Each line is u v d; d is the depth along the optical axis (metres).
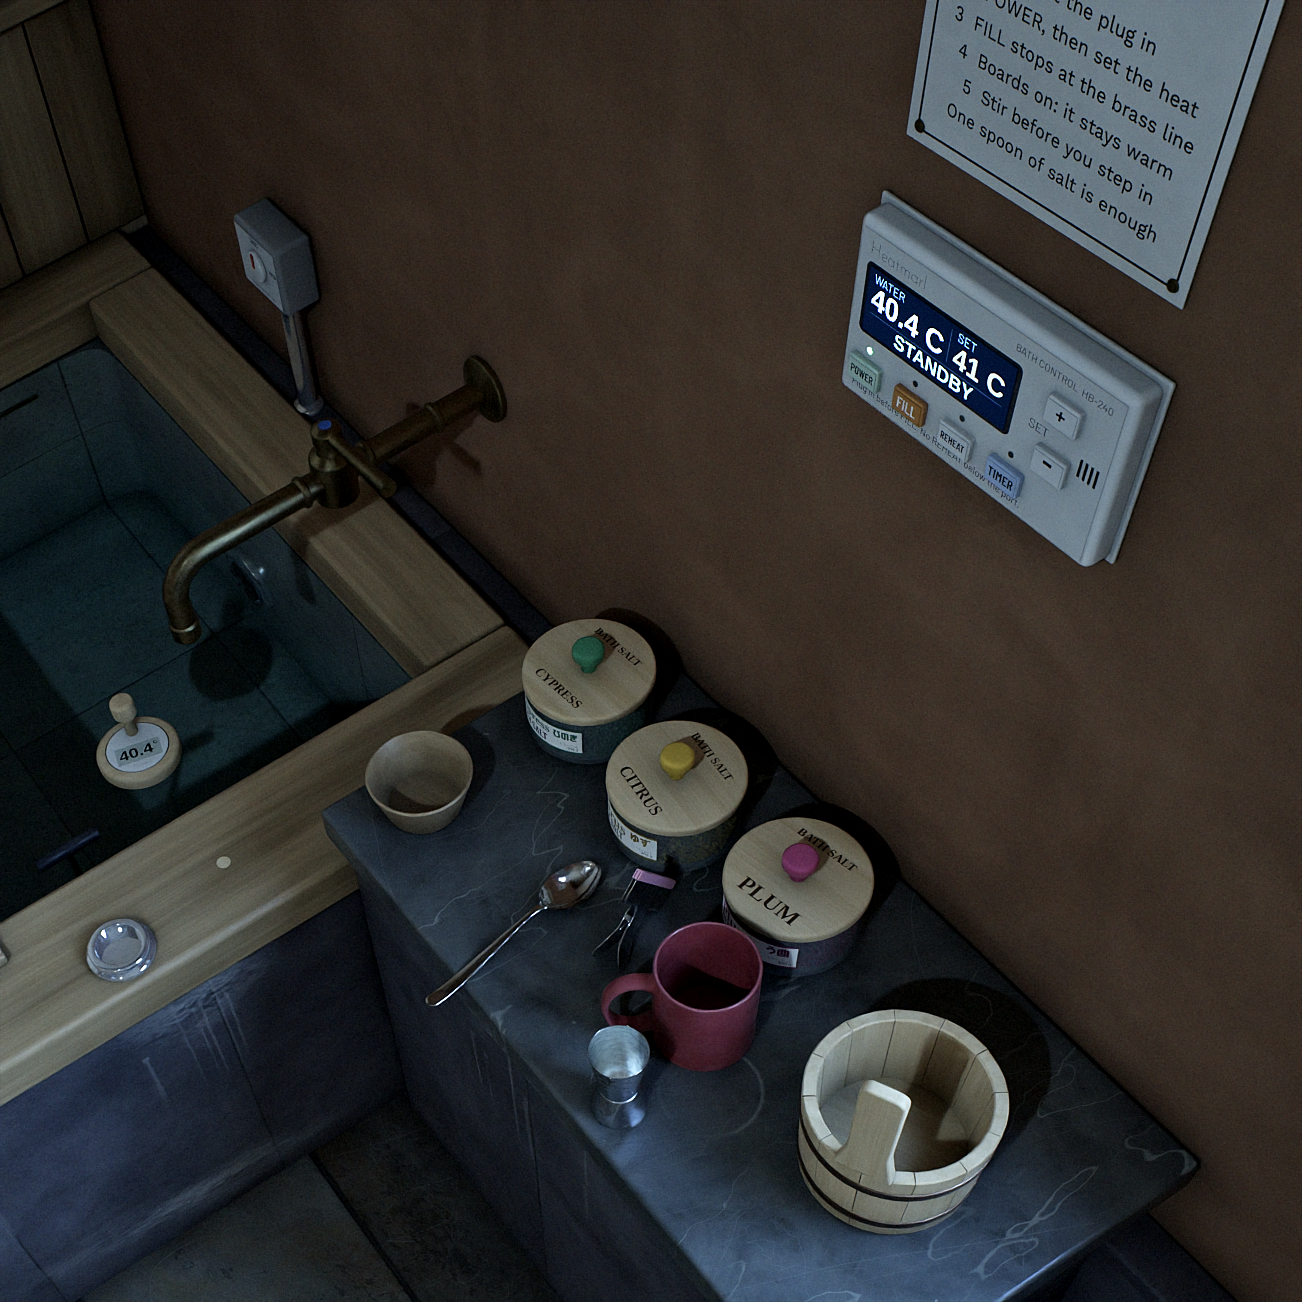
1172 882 1.122
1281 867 1.025
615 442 1.450
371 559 1.830
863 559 1.227
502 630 1.752
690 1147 1.334
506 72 1.286
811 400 1.178
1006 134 0.901
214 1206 2.041
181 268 2.151
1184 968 1.161
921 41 0.917
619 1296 1.660
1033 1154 1.288
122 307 2.101
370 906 1.679
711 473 1.343
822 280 1.099
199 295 2.120
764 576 1.358
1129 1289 1.388
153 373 2.038
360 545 1.843
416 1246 1.996
